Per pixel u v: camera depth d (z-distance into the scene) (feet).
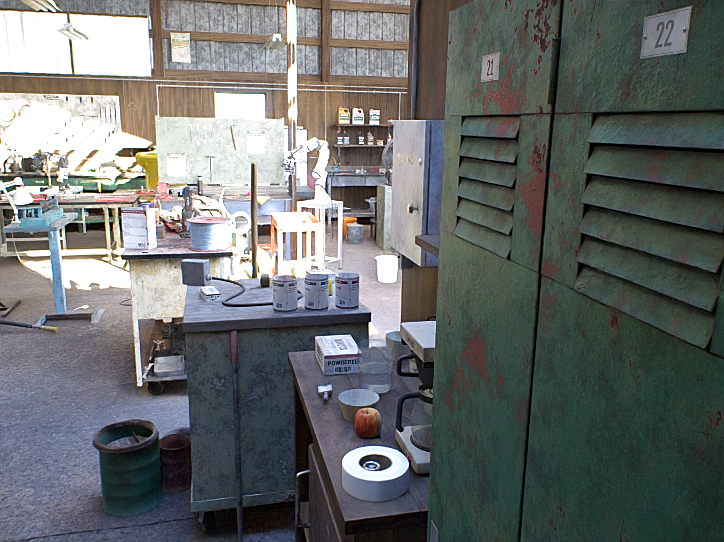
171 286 12.822
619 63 1.702
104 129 34.147
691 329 1.477
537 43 2.119
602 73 1.777
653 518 1.639
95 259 26.781
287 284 8.393
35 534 9.027
